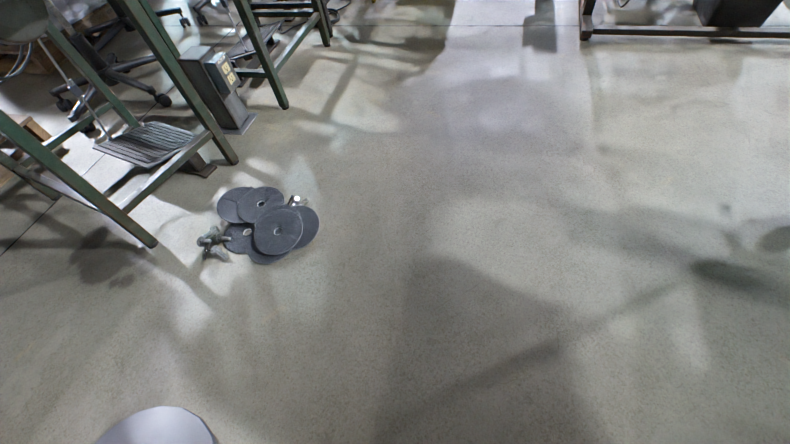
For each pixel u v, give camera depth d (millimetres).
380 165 1193
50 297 1021
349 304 901
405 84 1465
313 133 1339
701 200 968
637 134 1144
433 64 1533
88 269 1067
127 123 1421
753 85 1221
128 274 1038
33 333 955
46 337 944
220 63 1192
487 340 809
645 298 826
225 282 984
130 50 1972
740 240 885
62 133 1235
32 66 1954
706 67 1309
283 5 1715
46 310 995
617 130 1166
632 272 867
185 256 1055
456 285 899
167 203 1200
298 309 909
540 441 684
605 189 1027
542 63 1444
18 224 1222
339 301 910
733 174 1008
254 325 896
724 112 1159
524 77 1400
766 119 1120
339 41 1756
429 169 1156
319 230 1056
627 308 816
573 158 1113
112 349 901
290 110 1447
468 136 1230
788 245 863
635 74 1332
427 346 816
